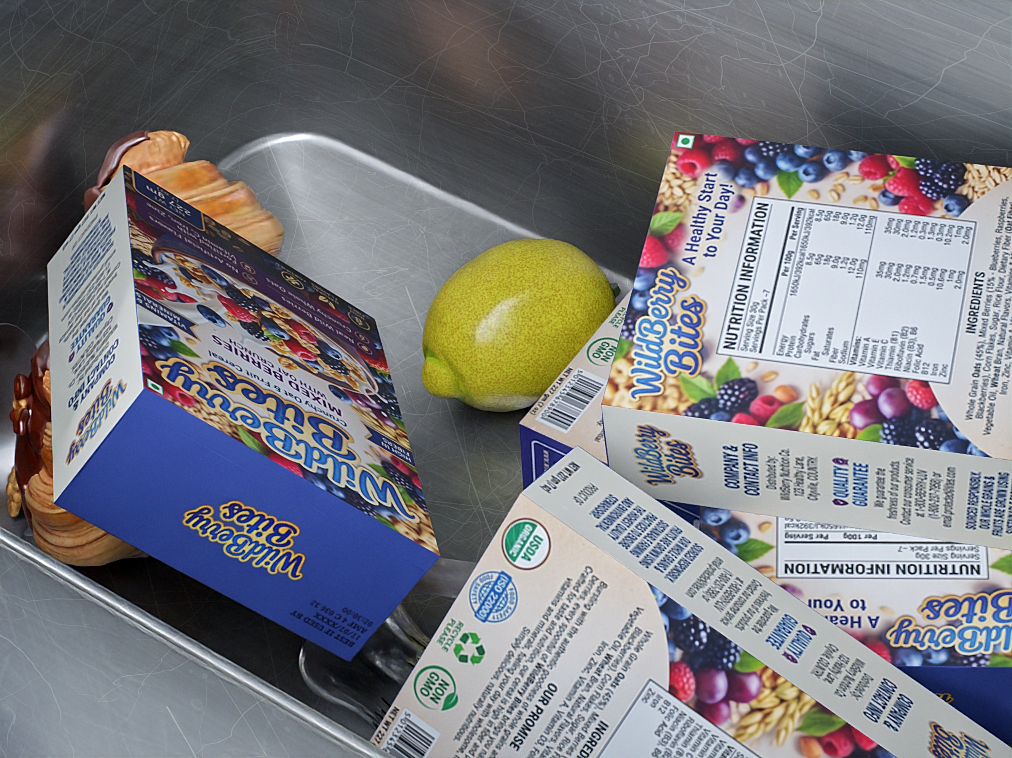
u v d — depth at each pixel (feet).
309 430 3.110
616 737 2.764
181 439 2.916
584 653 2.751
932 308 2.966
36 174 3.607
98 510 2.946
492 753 2.830
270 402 3.097
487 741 2.828
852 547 2.997
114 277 3.192
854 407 2.888
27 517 3.449
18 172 3.566
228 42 3.892
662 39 3.448
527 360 3.520
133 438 2.903
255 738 2.232
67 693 2.268
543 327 3.515
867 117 3.311
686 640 2.699
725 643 2.683
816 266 3.025
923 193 3.079
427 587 3.389
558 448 3.395
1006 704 2.941
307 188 4.009
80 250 3.385
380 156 4.033
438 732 2.850
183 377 2.974
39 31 3.463
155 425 2.900
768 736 2.693
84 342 3.155
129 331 3.027
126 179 3.387
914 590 2.950
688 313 3.002
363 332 3.544
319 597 3.067
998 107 3.159
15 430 3.359
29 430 3.360
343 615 3.088
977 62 3.129
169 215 3.388
